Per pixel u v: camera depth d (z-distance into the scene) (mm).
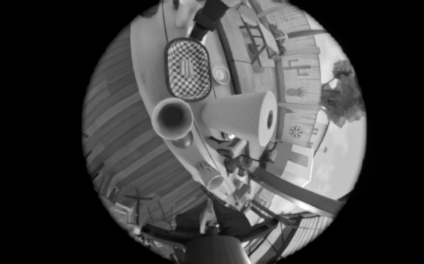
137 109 607
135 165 636
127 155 554
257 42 1859
